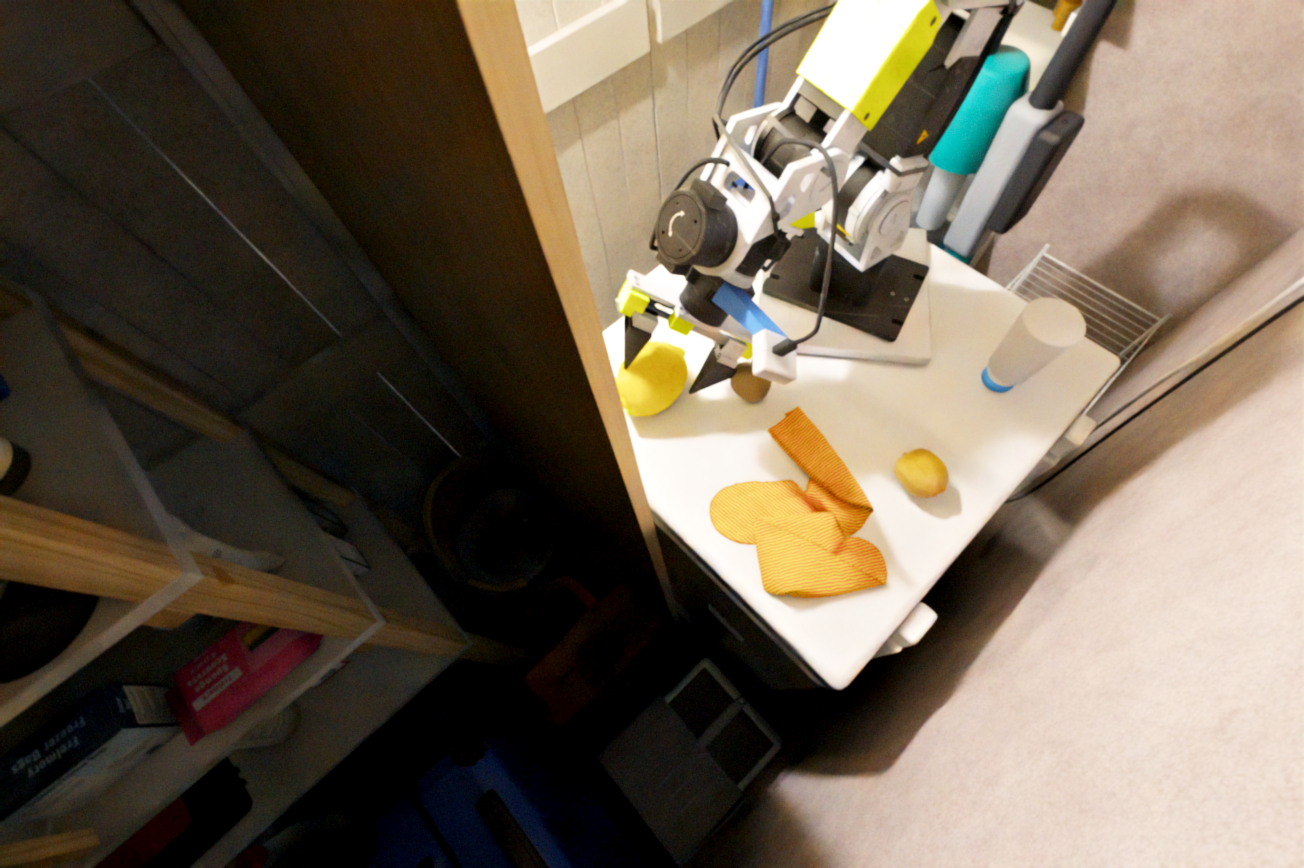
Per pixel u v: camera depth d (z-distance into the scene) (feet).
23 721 2.133
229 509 2.477
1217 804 0.768
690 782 3.332
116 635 1.374
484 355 1.897
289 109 1.481
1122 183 3.468
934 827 1.337
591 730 4.144
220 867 2.736
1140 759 0.952
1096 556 1.809
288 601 1.764
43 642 1.280
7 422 1.615
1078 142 3.496
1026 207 2.473
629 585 3.820
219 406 2.730
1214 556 1.245
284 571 2.344
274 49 1.119
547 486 4.563
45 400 1.643
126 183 1.951
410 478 4.145
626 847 3.209
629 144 3.487
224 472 2.558
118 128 1.847
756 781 3.587
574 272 0.791
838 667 1.668
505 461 4.187
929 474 1.767
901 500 1.883
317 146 1.550
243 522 2.448
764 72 3.676
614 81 3.100
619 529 2.463
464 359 2.534
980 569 3.008
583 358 0.953
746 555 1.824
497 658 3.670
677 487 1.937
